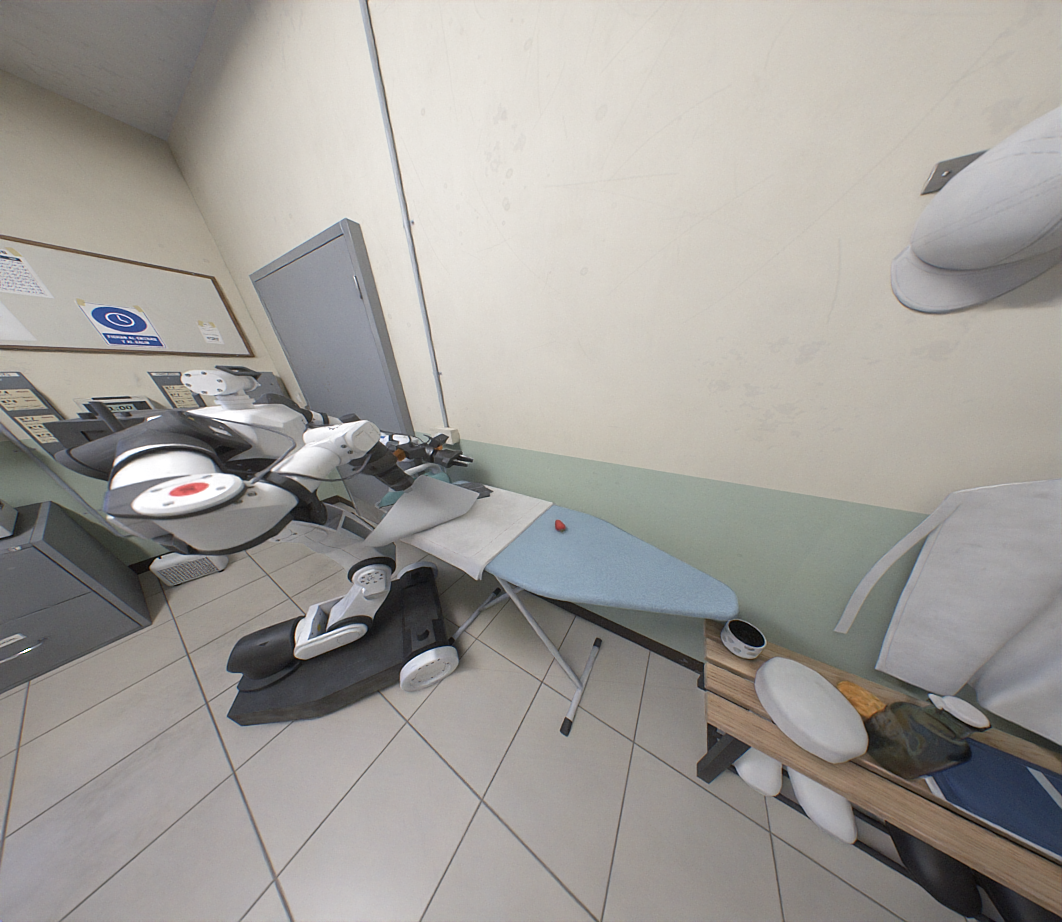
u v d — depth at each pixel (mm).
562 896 566
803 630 712
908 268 388
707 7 385
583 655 1050
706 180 457
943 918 541
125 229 1229
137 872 598
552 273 646
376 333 1017
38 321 1113
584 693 925
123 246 1235
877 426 479
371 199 819
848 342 454
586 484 871
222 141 1057
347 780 731
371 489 1732
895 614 537
